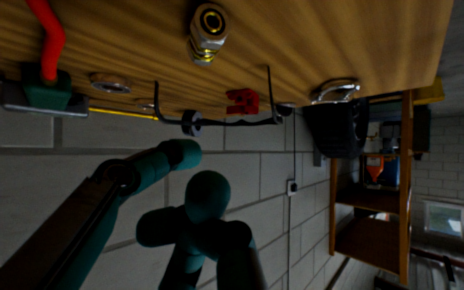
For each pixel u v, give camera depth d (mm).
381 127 3530
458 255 4455
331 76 227
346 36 148
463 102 3348
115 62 199
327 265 1524
